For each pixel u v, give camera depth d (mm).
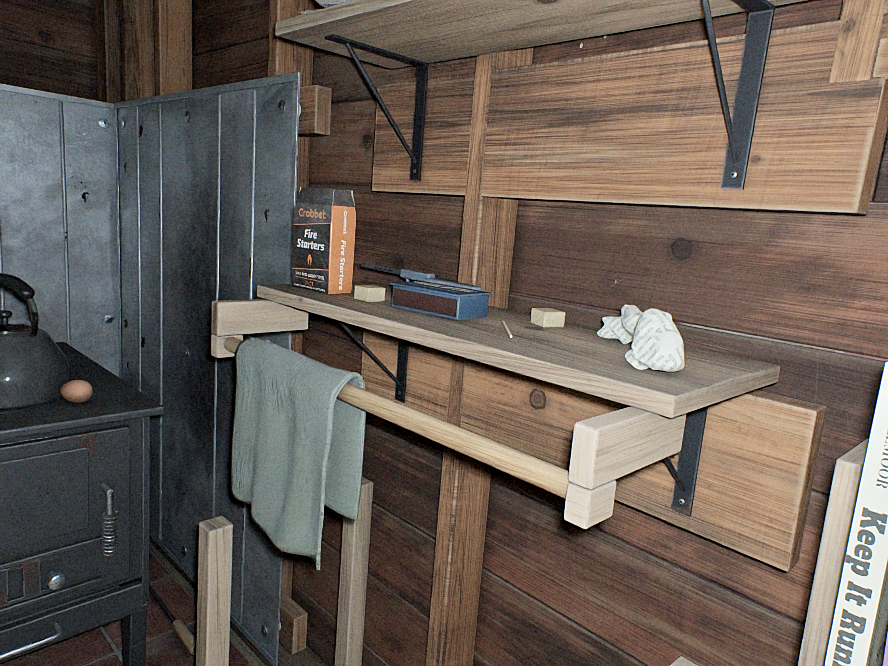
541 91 877
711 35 607
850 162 629
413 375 1108
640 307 893
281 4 1329
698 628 868
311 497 765
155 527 1937
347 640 1202
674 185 754
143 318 1889
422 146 1047
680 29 827
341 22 839
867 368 707
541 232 1004
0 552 1061
